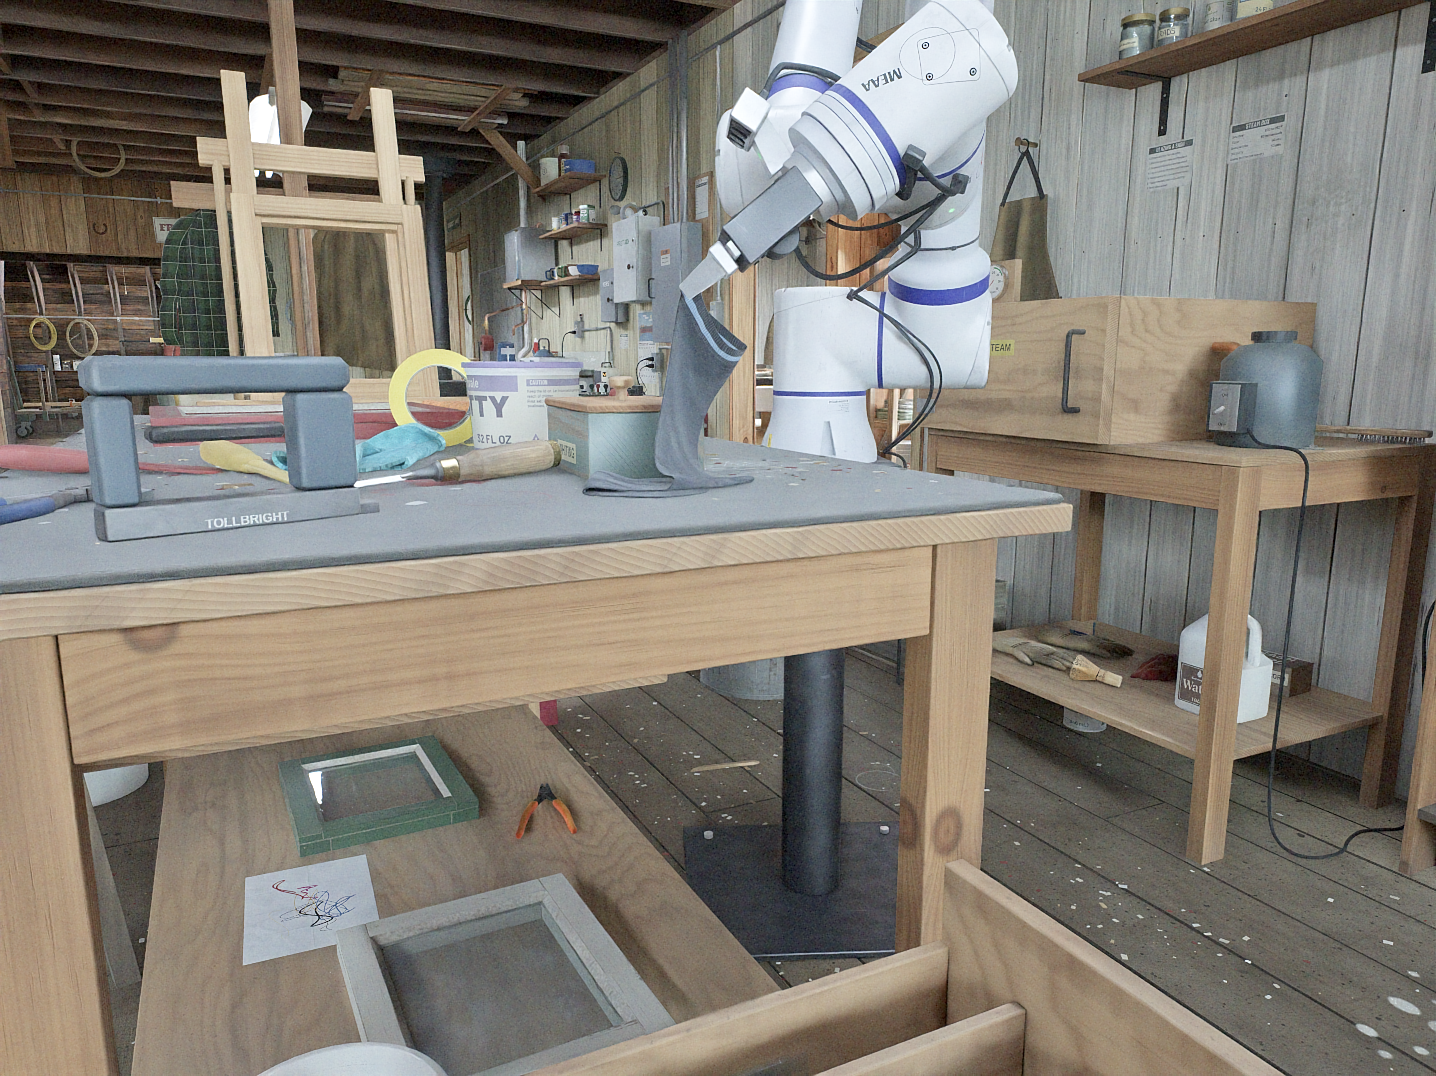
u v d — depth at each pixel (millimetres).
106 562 532
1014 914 655
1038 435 2199
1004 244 3175
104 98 6676
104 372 572
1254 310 2193
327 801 1735
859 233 6738
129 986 1582
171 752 653
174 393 603
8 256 10101
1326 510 2364
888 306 1587
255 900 1419
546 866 1513
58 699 541
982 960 688
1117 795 2268
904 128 787
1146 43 2577
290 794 1682
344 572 557
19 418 12081
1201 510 2665
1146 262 2756
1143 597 2862
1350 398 2294
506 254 7533
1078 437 2097
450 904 1344
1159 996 569
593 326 6783
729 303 4946
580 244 6877
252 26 5423
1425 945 1696
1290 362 1926
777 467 985
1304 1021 1501
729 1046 645
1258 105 2433
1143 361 2069
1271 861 1974
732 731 2652
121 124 7241
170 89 6321
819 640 764
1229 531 1838
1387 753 2181
